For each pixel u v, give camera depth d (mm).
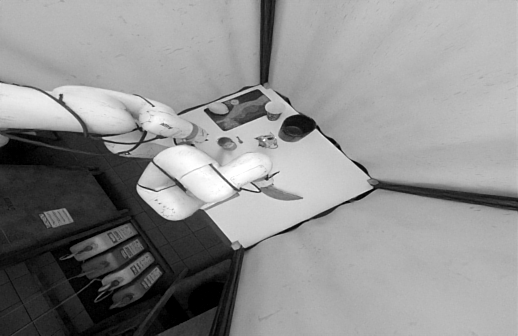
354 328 214
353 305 239
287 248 461
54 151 1357
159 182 296
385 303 222
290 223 572
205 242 1209
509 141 228
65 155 1350
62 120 177
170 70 439
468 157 295
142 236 1180
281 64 508
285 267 379
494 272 203
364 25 261
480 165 293
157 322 908
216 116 655
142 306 933
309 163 617
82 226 869
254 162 219
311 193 594
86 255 934
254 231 567
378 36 263
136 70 402
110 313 1132
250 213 579
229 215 578
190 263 1179
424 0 195
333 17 289
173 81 484
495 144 243
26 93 155
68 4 246
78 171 1096
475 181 310
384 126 394
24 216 717
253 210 582
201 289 970
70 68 327
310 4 306
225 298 326
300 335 225
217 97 662
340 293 267
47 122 171
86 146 1366
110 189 1291
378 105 351
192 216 1247
